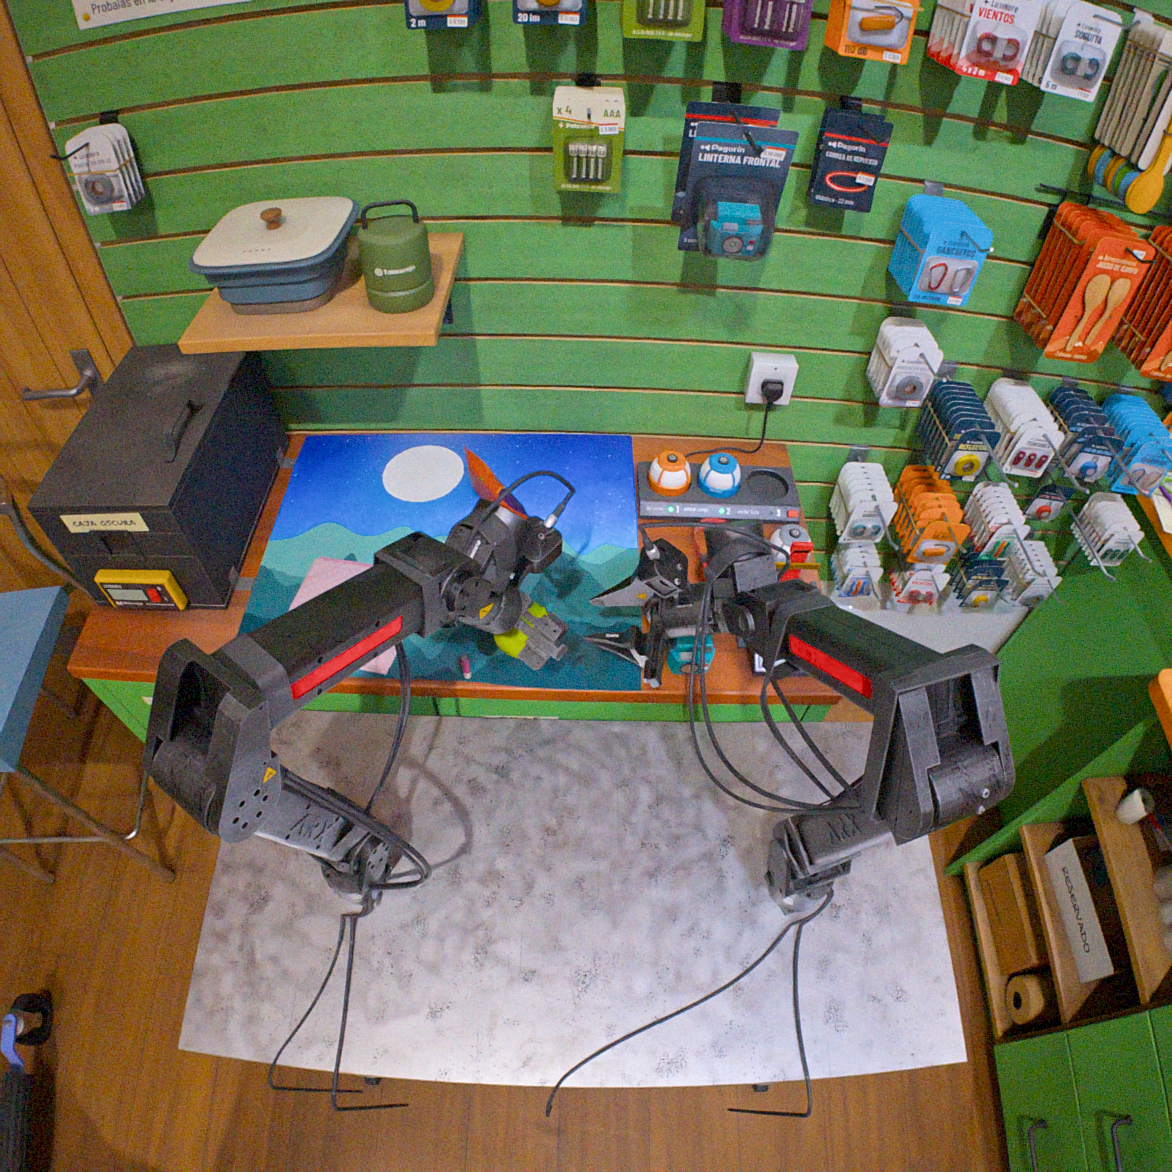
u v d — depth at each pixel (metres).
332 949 0.734
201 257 0.776
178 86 0.786
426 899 0.773
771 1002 0.708
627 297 1.063
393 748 0.700
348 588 0.553
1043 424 1.049
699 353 1.141
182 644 0.452
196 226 0.954
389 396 1.221
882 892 0.778
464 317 1.096
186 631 1.015
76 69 0.747
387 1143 1.299
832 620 0.587
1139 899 1.027
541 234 0.983
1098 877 1.265
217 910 0.752
